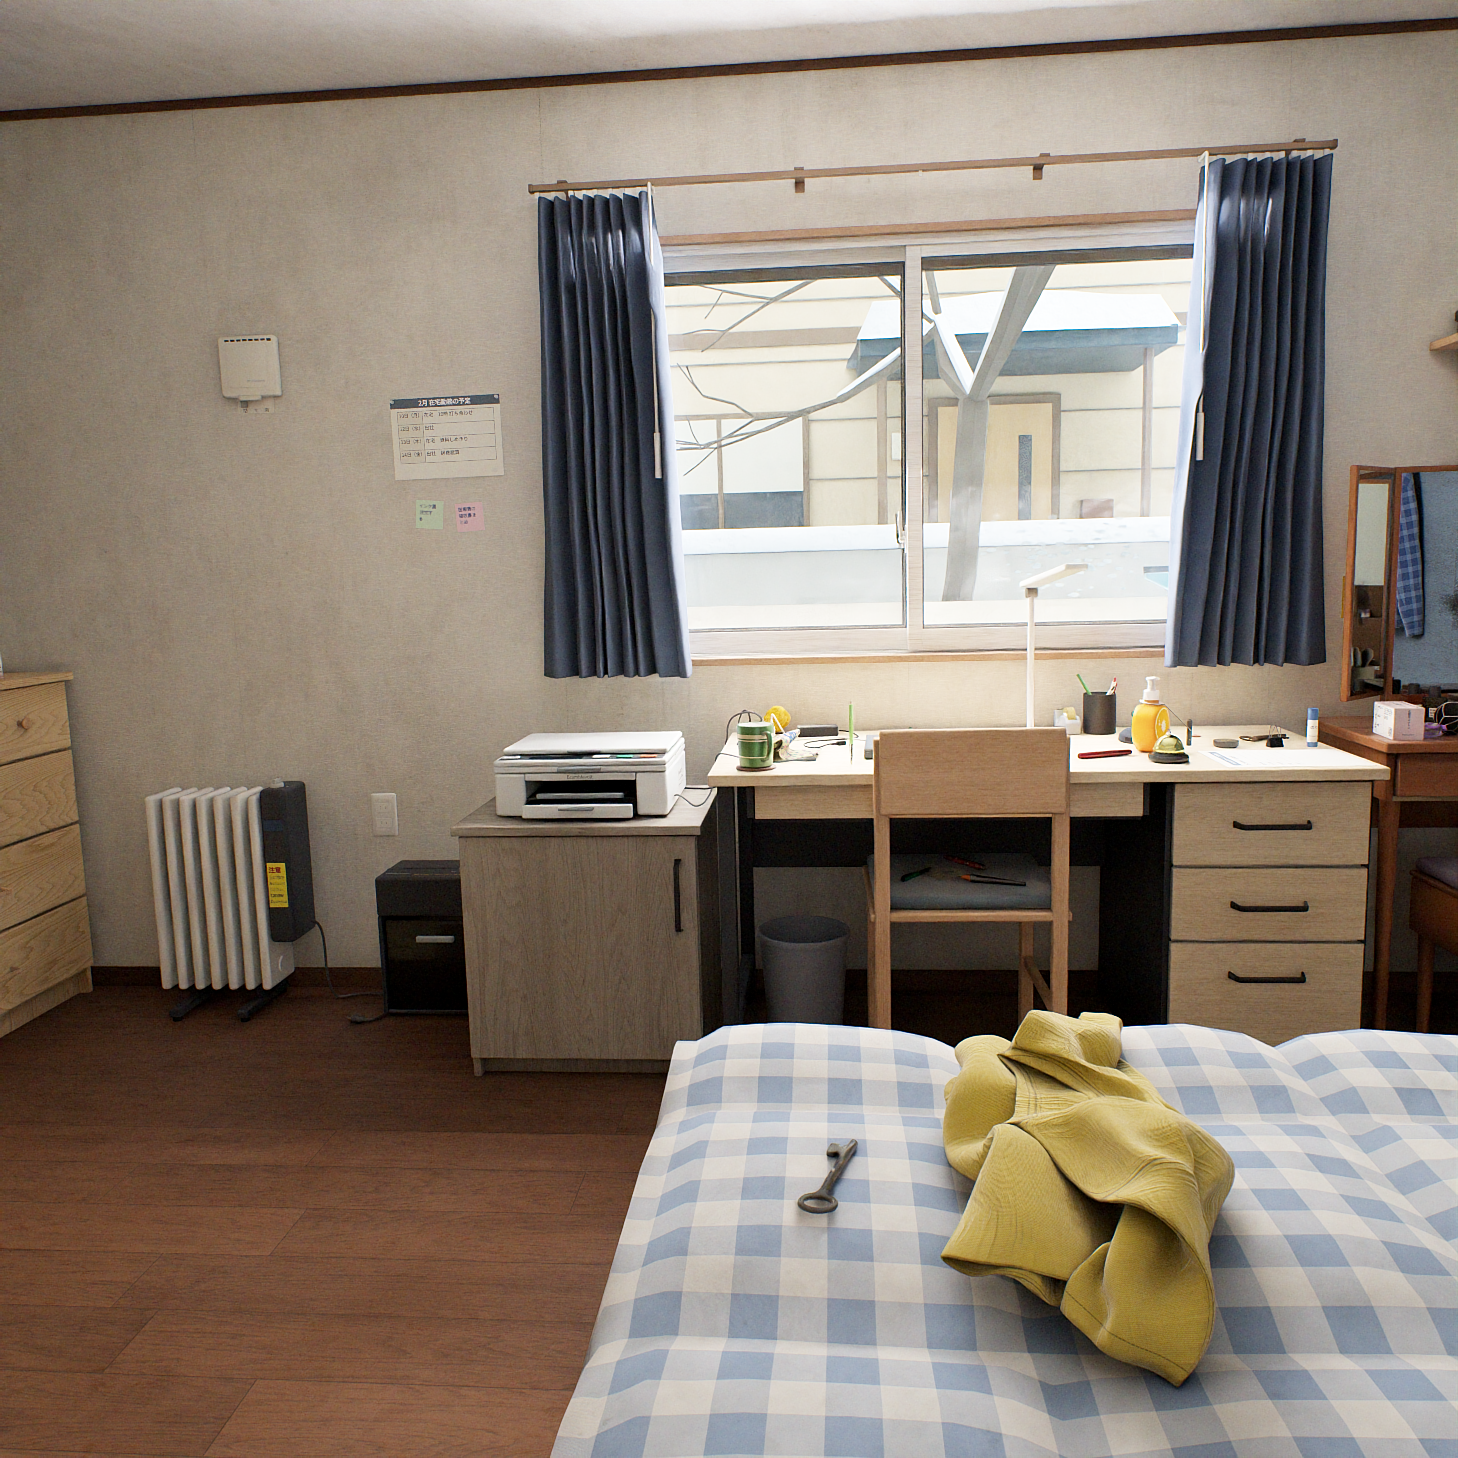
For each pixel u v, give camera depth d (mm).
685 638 2949
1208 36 2785
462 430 3072
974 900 2455
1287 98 2797
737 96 2902
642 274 2889
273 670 3207
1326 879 2431
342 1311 1849
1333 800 2407
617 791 2682
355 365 3074
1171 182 2844
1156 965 2547
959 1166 1055
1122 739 2762
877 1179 1073
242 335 3088
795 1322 907
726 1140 1160
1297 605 2888
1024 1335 896
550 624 3035
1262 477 2825
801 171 2820
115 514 3184
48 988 3118
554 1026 2645
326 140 3001
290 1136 2433
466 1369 1707
